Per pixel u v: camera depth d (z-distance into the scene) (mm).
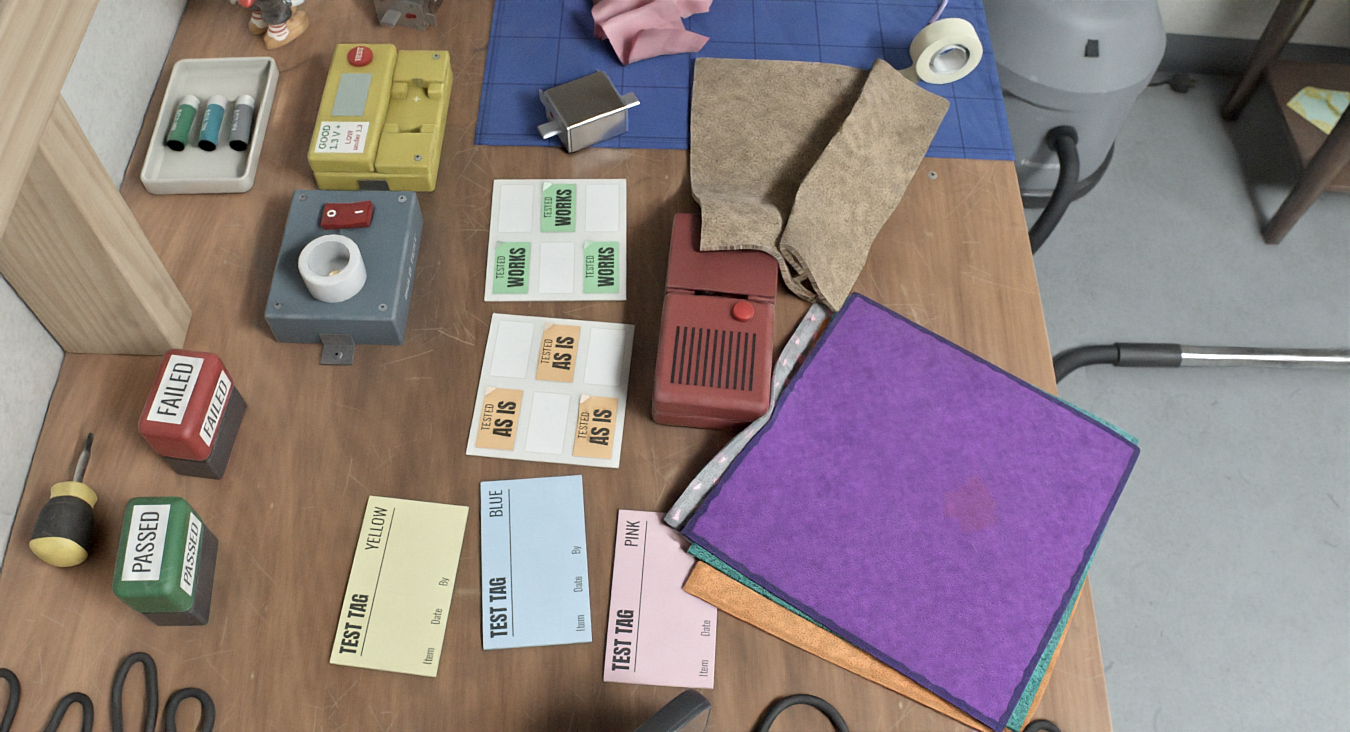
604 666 656
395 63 863
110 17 806
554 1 944
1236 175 2051
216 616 664
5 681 636
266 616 666
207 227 814
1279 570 1644
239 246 806
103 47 798
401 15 916
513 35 921
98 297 691
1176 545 1663
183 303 757
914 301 798
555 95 848
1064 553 692
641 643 663
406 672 649
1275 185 2042
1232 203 2015
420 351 765
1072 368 1790
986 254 821
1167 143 2085
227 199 828
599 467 724
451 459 724
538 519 702
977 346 780
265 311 737
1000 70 1713
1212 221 1991
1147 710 1532
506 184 839
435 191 837
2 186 330
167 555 612
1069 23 1635
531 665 657
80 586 670
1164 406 1788
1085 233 1965
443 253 808
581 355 765
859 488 710
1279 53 1959
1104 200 2006
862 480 713
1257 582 1634
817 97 889
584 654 661
